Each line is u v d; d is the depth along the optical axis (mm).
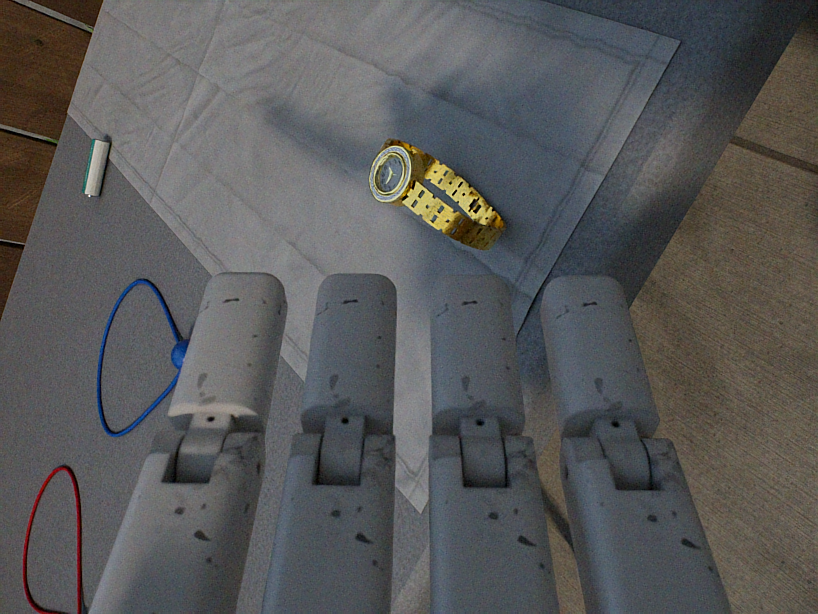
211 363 102
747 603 861
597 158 263
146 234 521
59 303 624
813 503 825
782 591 836
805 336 853
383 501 86
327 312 109
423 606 309
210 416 99
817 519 820
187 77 504
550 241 273
